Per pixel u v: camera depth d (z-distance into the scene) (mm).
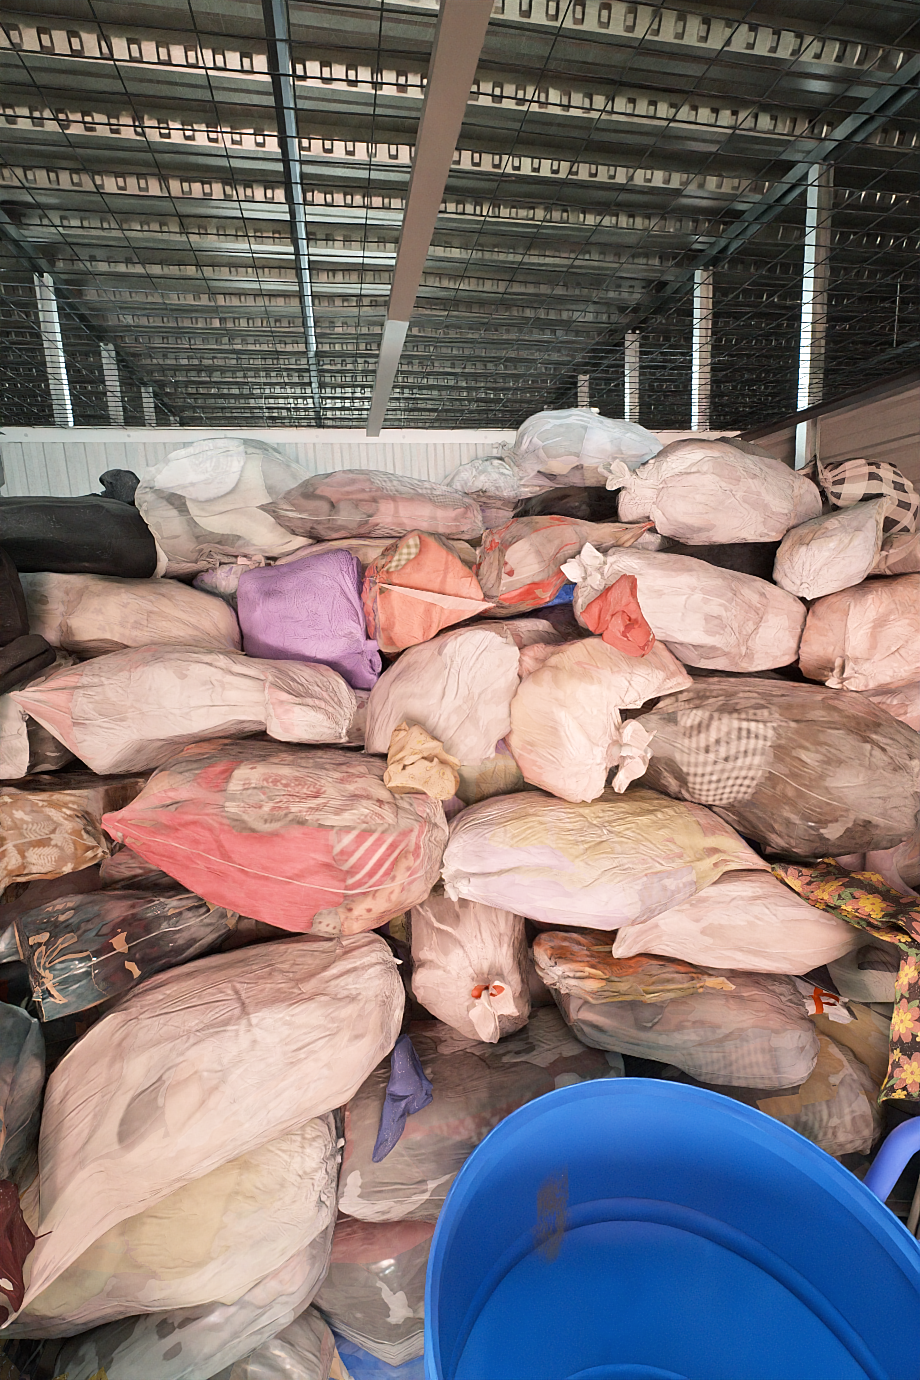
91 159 2235
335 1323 1209
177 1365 980
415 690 1291
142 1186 906
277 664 1288
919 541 1531
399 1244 1192
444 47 690
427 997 1229
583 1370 1053
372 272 3060
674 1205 988
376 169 2248
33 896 1509
